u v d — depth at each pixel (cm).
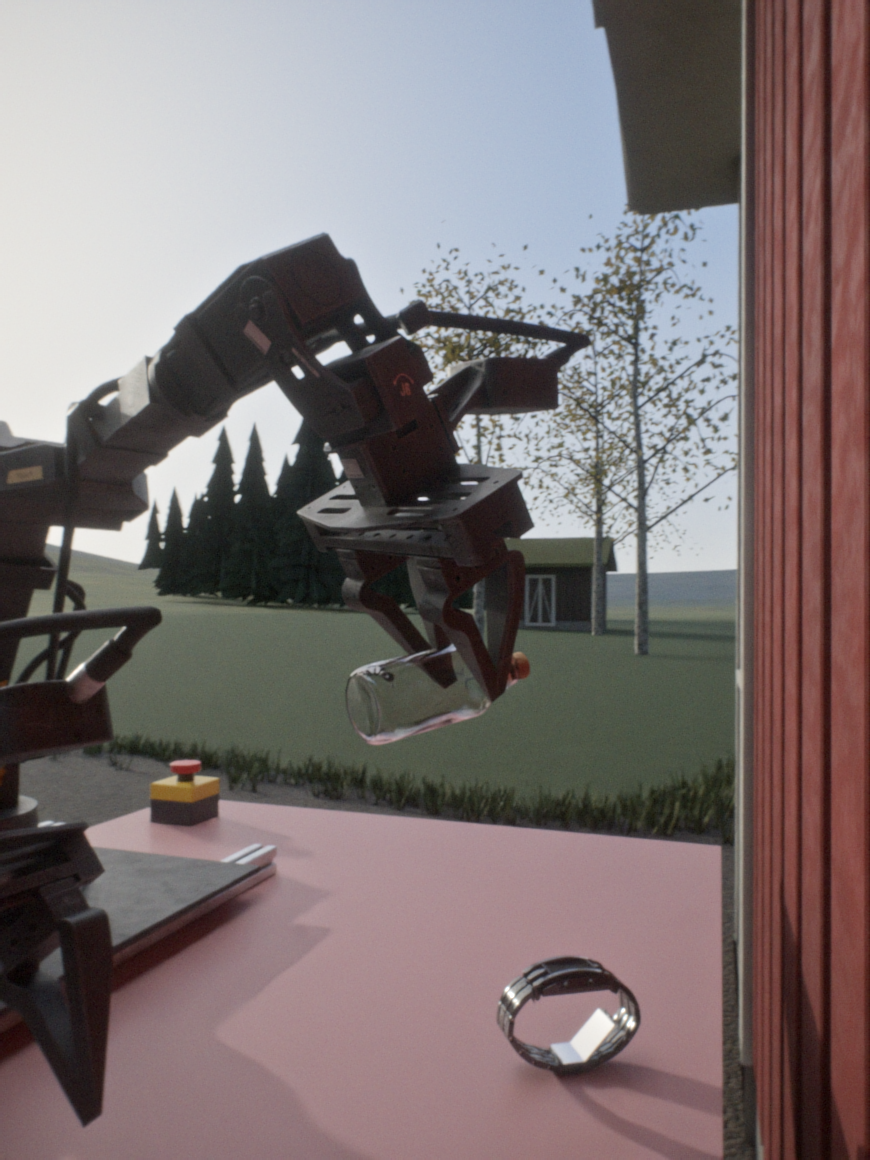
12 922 37.7
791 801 88.8
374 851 105.2
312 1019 61.9
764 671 135.4
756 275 165.8
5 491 53.1
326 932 78.6
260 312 36.0
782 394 104.4
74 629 31.0
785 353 98.4
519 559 40.6
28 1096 51.8
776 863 108.8
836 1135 56.2
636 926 81.1
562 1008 64.1
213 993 65.9
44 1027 35.9
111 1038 58.8
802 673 84.3
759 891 146.9
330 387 36.2
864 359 47.1
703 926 81.3
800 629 84.5
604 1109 51.1
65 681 32.0
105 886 79.7
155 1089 52.7
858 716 48.4
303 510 46.6
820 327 66.4
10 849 36.7
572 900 88.2
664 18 220.9
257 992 66.2
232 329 38.3
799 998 83.6
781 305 104.9
